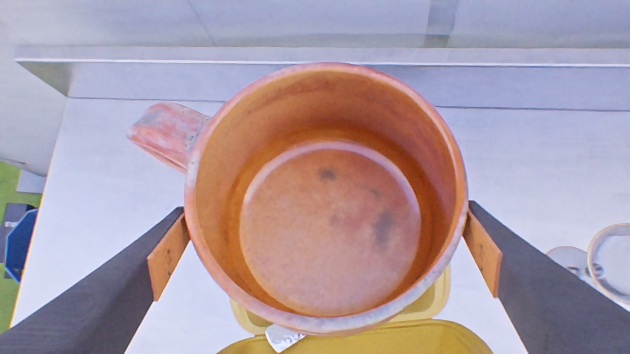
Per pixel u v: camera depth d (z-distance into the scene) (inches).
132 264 4.78
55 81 23.41
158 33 25.71
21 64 21.91
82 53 21.17
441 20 22.49
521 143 21.24
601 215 19.92
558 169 20.69
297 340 18.05
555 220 20.12
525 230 20.18
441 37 23.87
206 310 21.13
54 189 23.91
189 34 25.71
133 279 4.62
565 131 21.11
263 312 5.33
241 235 7.78
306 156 8.22
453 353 15.82
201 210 6.15
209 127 6.23
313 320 5.25
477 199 20.82
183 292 21.51
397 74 19.60
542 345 3.84
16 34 27.41
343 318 5.24
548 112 21.46
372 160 8.10
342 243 7.63
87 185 23.71
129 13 24.09
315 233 7.72
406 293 5.28
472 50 18.57
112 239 22.71
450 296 19.86
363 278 7.40
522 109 21.67
